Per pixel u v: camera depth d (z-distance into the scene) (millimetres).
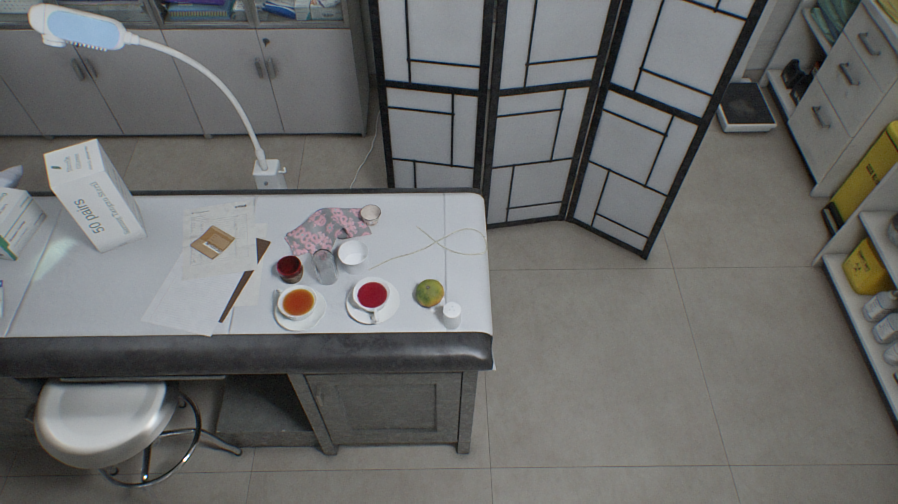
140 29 2815
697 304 2776
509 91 2337
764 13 3198
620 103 2398
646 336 2683
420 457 2381
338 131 3323
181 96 3120
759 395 2527
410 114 2487
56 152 1704
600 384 2554
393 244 1891
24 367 1683
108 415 1817
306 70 3001
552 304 2776
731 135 3397
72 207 1706
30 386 1857
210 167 3262
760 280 2850
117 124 3266
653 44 2150
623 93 2348
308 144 3361
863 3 2684
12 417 2058
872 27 2666
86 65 2931
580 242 2976
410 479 2333
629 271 2879
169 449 2401
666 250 2948
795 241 2979
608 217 2874
